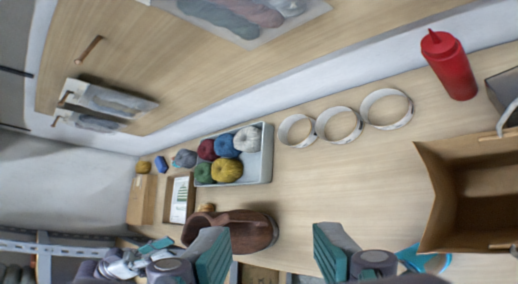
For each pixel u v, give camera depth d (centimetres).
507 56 33.5
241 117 77.7
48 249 63.8
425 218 37.1
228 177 69.4
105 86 55.4
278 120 70.0
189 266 7.6
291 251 52.8
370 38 39.5
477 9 28.4
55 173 107.5
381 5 30.0
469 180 34.0
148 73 50.2
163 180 107.7
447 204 22.9
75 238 103.3
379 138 48.2
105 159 127.0
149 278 7.0
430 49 28.1
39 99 61.4
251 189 68.3
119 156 132.7
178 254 93.5
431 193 37.9
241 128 73.6
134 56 44.0
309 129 61.4
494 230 26.9
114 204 123.0
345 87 57.2
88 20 33.1
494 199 30.2
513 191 28.5
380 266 6.7
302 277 134.8
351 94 56.1
